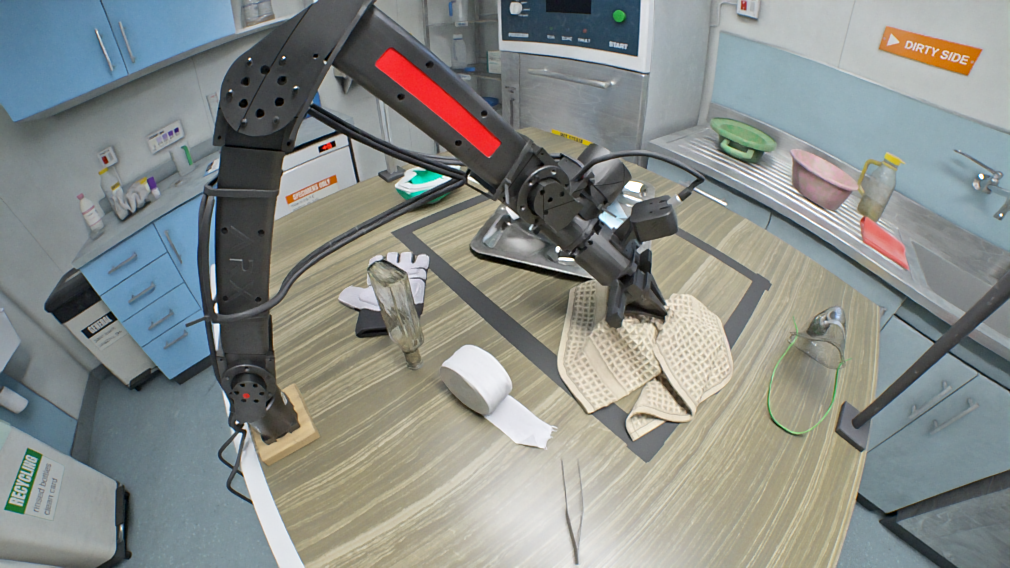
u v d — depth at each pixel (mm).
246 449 340
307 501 301
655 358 400
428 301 535
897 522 596
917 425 535
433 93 229
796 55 830
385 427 381
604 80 1030
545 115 1310
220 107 153
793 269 571
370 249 640
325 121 257
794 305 496
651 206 356
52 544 411
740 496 285
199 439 1129
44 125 665
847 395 346
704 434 353
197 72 1113
